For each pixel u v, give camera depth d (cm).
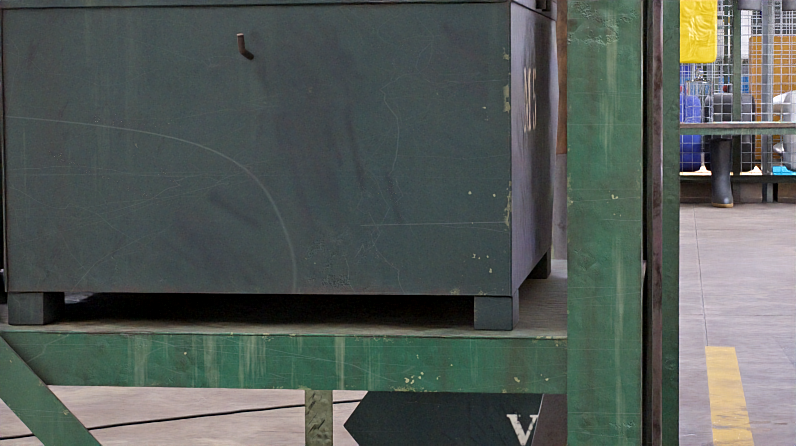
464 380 106.1
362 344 106.8
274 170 108.6
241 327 110.0
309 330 108.4
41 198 110.8
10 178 111.0
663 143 218.0
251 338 107.7
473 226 107.2
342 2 107.2
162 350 108.6
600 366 104.5
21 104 110.5
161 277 110.1
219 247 109.4
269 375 107.7
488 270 107.3
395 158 107.6
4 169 110.8
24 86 110.4
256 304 121.3
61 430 108.9
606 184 103.8
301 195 108.5
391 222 107.9
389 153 107.6
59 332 109.4
